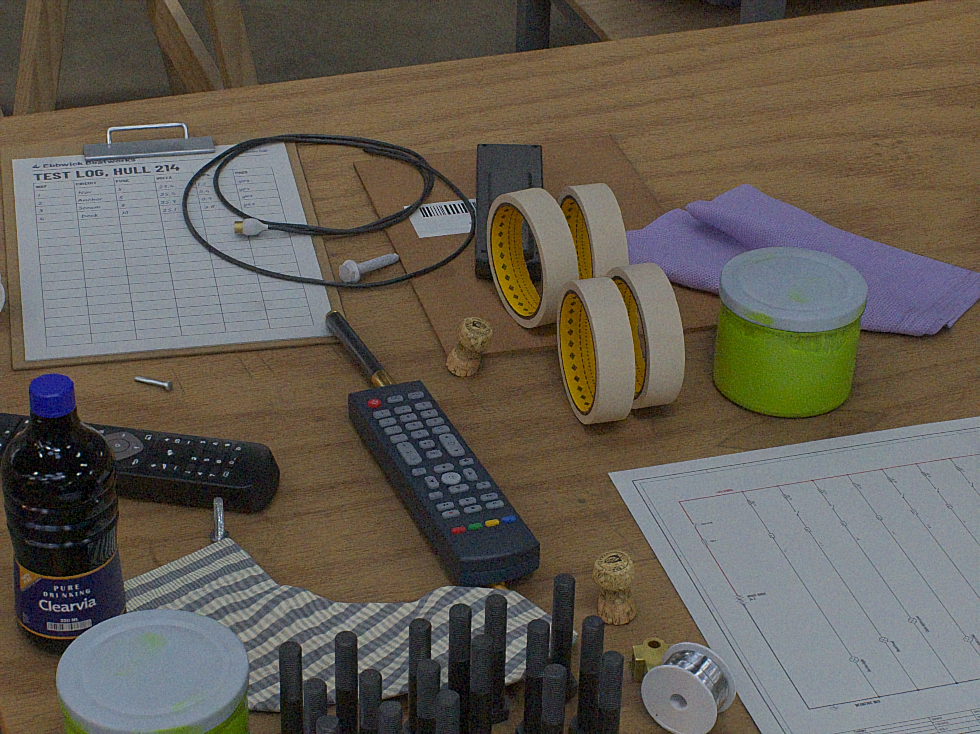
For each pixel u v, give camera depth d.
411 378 1.576
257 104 1.925
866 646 1.343
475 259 1.680
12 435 1.466
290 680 1.214
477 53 3.940
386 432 1.474
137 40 3.952
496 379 1.578
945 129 1.916
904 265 1.718
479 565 1.361
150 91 3.786
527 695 1.250
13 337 1.603
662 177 1.832
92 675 1.188
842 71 2.007
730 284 1.536
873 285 1.649
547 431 1.526
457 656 1.249
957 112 1.944
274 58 3.904
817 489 1.475
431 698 1.204
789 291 1.531
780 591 1.385
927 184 1.833
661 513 1.450
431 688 1.201
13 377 1.565
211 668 1.193
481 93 1.953
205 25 4.010
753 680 1.316
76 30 3.980
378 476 1.478
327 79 1.969
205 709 1.167
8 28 3.980
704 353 1.612
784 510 1.455
